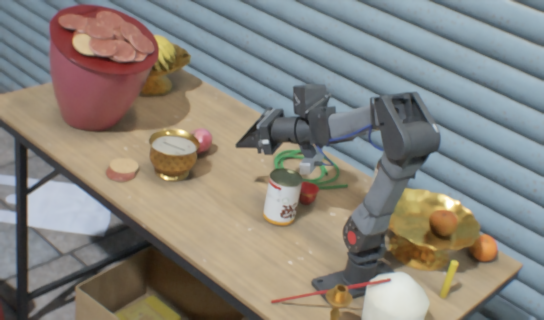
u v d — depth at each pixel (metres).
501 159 1.994
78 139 1.961
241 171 1.954
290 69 2.379
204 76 2.665
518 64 1.882
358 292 1.603
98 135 1.993
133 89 1.926
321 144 1.641
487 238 1.783
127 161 1.890
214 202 1.818
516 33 1.869
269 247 1.704
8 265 2.625
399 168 1.429
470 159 2.043
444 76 2.028
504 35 1.891
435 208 1.813
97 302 2.407
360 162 2.317
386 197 1.486
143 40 1.945
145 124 2.079
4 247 2.700
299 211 1.842
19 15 3.324
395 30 2.086
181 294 2.485
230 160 1.991
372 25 2.129
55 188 3.039
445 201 1.814
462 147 2.052
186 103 2.219
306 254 1.704
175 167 1.827
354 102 2.249
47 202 2.953
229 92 2.599
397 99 1.466
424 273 1.713
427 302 1.479
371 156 2.264
